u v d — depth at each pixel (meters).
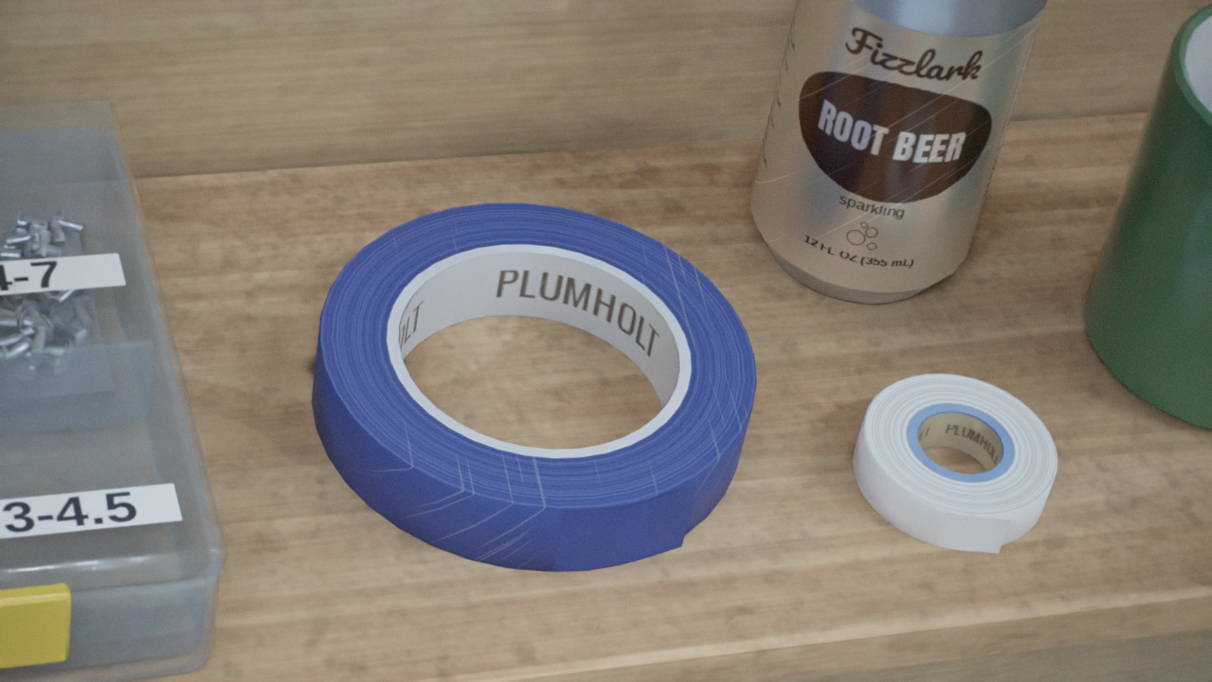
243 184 0.854
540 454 0.759
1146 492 0.818
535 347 0.823
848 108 0.804
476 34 0.852
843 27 0.791
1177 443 0.834
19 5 0.801
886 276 0.839
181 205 0.843
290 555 0.754
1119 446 0.830
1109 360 0.845
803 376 0.831
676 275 0.817
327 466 0.778
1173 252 0.808
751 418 0.815
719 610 0.762
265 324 0.813
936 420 0.810
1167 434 0.836
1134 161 0.826
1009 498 0.788
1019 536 0.797
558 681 0.743
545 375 0.815
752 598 0.767
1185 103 0.787
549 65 0.868
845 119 0.807
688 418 0.777
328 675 0.727
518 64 0.865
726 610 0.762
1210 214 0.792
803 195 0.831
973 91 0.797
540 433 0.799
